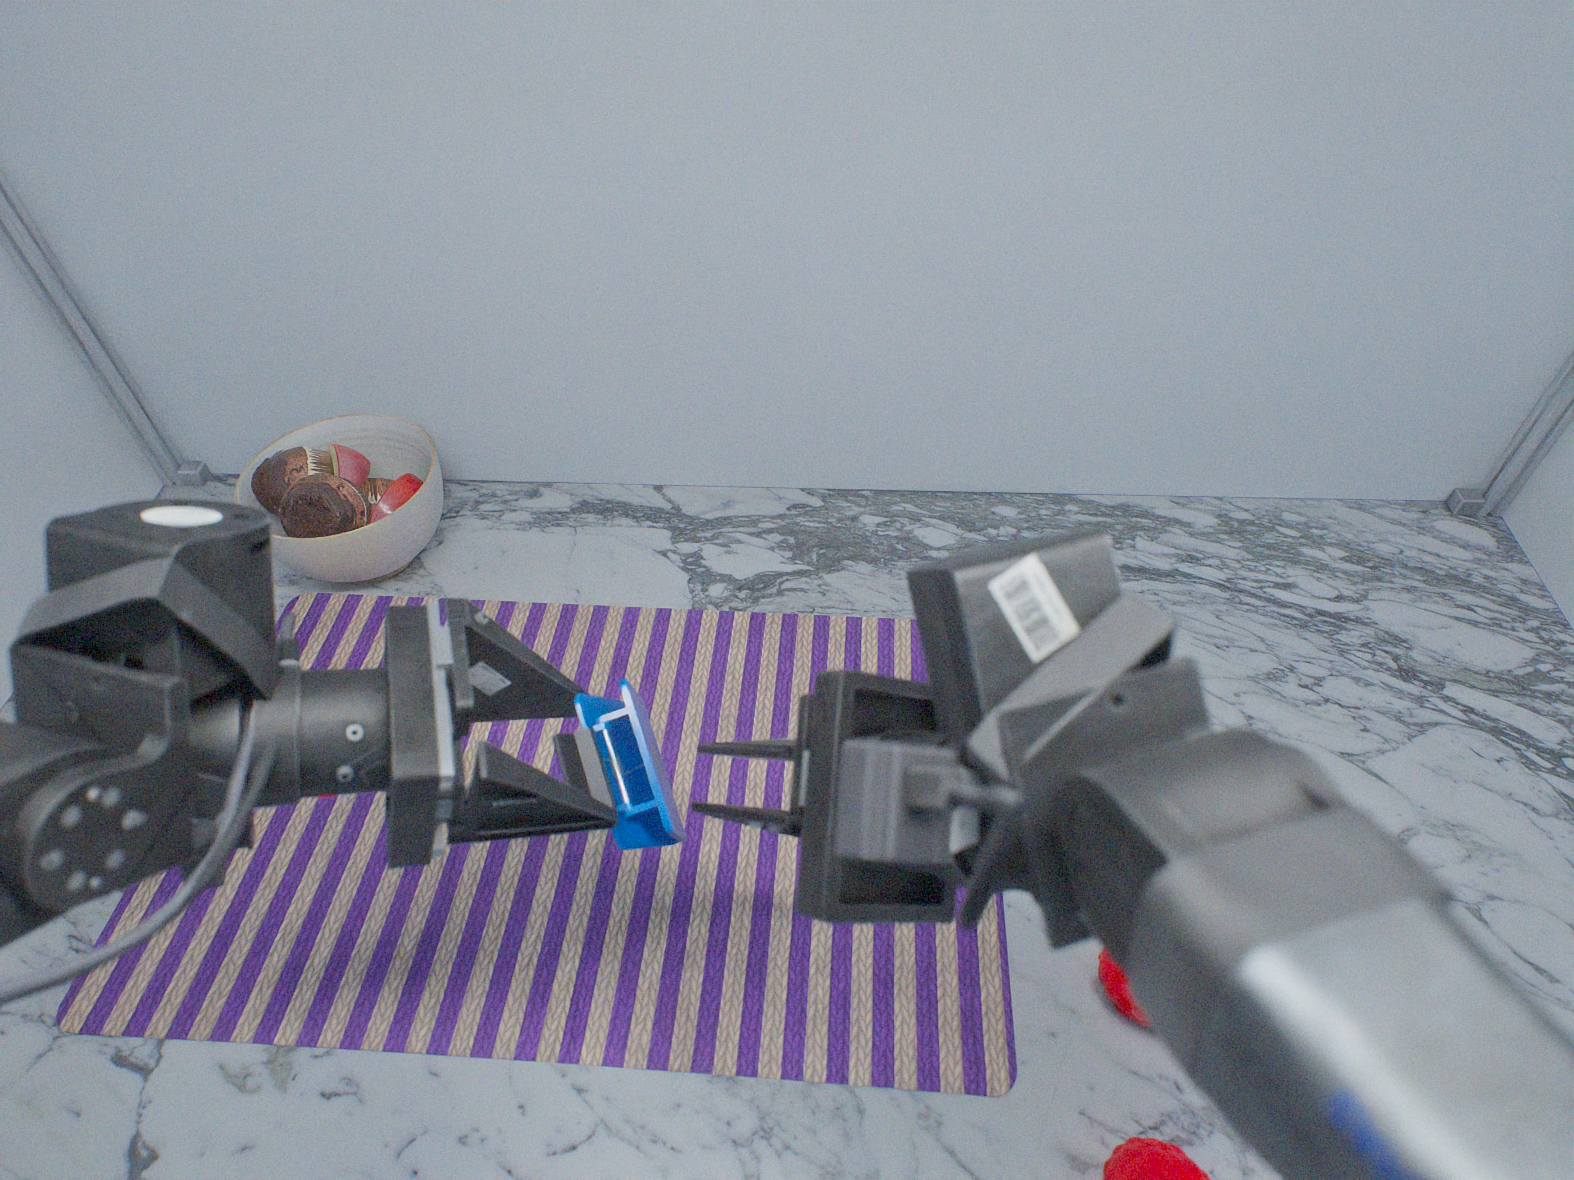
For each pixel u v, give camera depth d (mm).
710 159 715
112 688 359
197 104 710
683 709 772
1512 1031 192
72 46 687
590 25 655
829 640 815
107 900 680
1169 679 306
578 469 943
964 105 678
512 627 832
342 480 797
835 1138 572
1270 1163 216
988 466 912
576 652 812
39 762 323
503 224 762
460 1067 602
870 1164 563
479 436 920
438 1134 578
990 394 852
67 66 697
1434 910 215
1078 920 301
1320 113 671
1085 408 857
